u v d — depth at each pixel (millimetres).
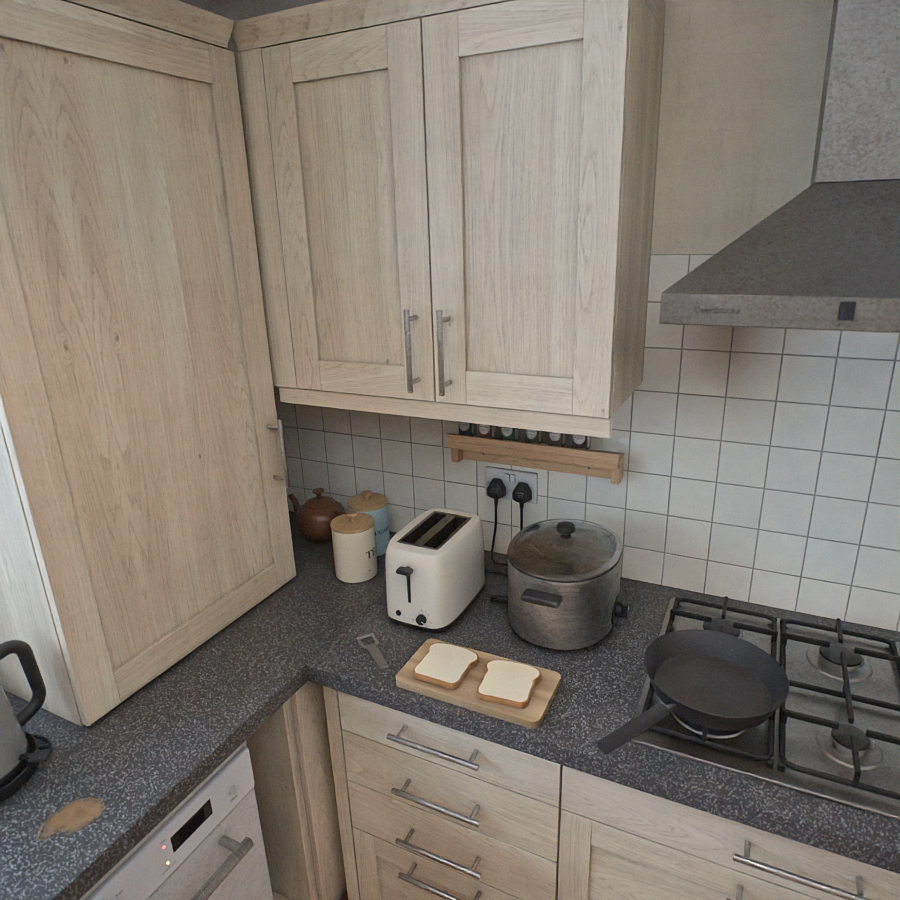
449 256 1231
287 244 1386
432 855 1345
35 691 1135
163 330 1226
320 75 1234
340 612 1519
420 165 1201
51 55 979
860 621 1414
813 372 1307
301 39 1231
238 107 1314
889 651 1312
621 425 1518
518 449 1577
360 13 1154
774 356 1330
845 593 1410
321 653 1372
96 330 1103
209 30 1216
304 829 1506
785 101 1196
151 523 1253
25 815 995
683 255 1348
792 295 865
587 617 1318
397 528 1911
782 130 1212
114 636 1206
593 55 1020
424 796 1359
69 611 1109
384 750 1370
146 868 1037
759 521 1445
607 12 993
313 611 1526
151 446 1232
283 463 1516
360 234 1310
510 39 1066
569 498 1635
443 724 1213
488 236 1194
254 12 1584
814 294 855
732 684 1166
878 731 1106
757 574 1483
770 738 1079
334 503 1866
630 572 1623
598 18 1001
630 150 1095
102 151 1073
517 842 1280
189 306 1274
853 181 1023
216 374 1359
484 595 1574
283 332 1465
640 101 1122
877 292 829
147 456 1227
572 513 1644
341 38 1193
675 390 1439
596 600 1316
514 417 1280
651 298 1402
